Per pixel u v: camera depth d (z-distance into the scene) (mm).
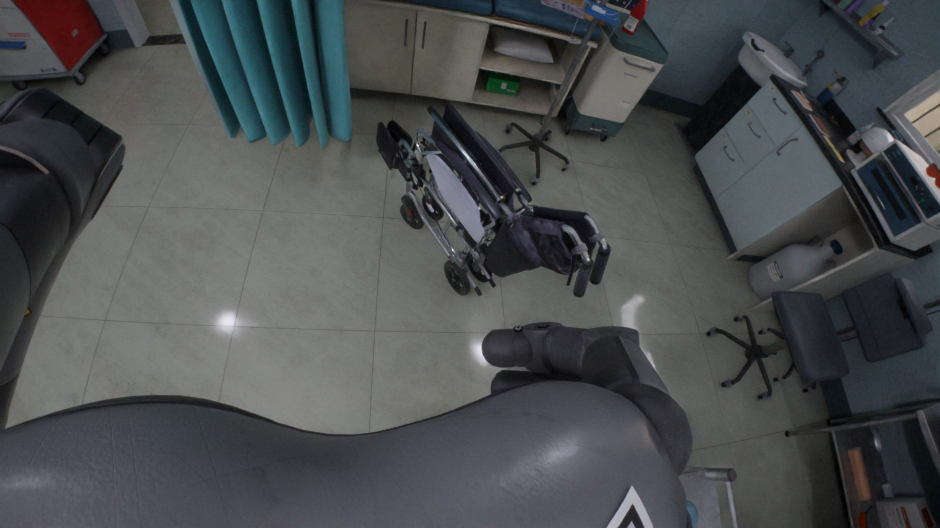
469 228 1154
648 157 2344
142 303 1249
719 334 1794
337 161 1751
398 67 1766
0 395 155
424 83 1868
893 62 1290
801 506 1447
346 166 1748
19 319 98
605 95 1877
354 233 1590
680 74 2391
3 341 86
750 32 1888
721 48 2152
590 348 90
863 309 1244
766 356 1768
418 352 1415
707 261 2019
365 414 1272
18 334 165
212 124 1699
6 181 106
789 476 1508
